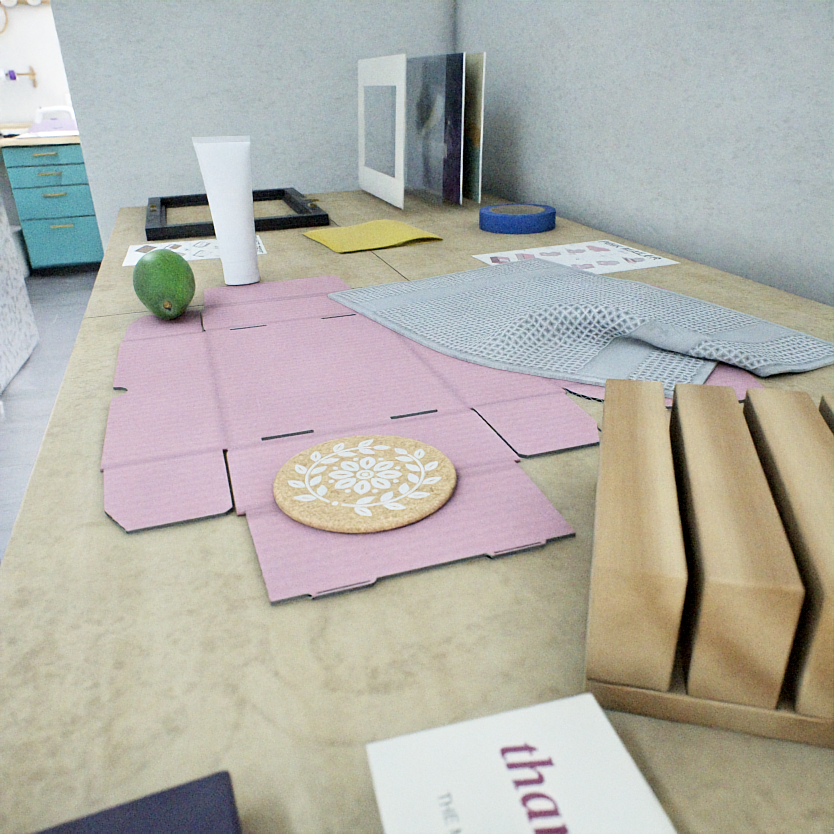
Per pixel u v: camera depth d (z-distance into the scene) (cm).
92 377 55.7
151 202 126.8
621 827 19.0
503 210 108.9
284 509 36.5
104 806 22.4
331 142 147.6
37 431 228.2
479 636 28.8
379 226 104.6
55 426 47.8
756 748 23.7
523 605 30.4
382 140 150.6
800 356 54.8
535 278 76.8
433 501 36.5
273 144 144.3
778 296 70.4
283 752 24.0
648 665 23.9
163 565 33.6
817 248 70.7
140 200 140.8
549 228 103.1
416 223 111.3
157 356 58.8
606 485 27.1
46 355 293.3
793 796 22.1
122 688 26.8
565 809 19.5
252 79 138.4
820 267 70.7
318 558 33.3
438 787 20.2
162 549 34.8
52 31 413.8
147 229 103.7
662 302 67.4
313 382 52.8
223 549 34.6
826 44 66.2
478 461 41.3
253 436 45.0
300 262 89.3
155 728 25.1
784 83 71.3
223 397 50.7
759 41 73.4
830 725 23.2
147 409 49.2
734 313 64.0
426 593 31.3
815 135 68.8
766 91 73.6
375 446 42.1
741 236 80.1
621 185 100.2
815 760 23.2
